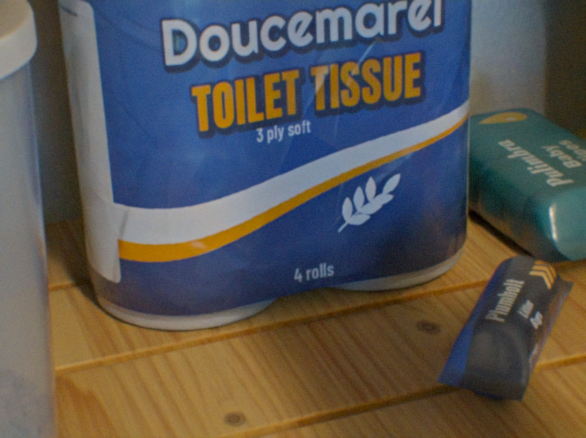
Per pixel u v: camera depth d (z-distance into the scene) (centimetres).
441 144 72.6
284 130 68.9
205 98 66.5
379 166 71.5
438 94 71.2
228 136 67.8
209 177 68.3
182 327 71.8
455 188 74.8
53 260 80.2
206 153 67.7
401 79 69.8
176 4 64.2
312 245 72.3
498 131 83.9
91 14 65.5
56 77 83.2
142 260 70.3
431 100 71.1
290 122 68.9
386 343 70.4
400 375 67.6
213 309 71.4
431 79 70.6
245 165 68.8
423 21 69.0
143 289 71.0
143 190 68.4
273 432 64.3
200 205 68.7
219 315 71.8
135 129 67.1
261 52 66.7
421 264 74.9
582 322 71.7
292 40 67.2
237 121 67.6
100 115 67.7
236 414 64.9
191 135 67.1
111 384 67.7
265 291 72.2
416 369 68.0
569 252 74.5
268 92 67.7
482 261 78.3
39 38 81.9
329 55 68.2
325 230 72.2
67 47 68.3
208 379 67.8
